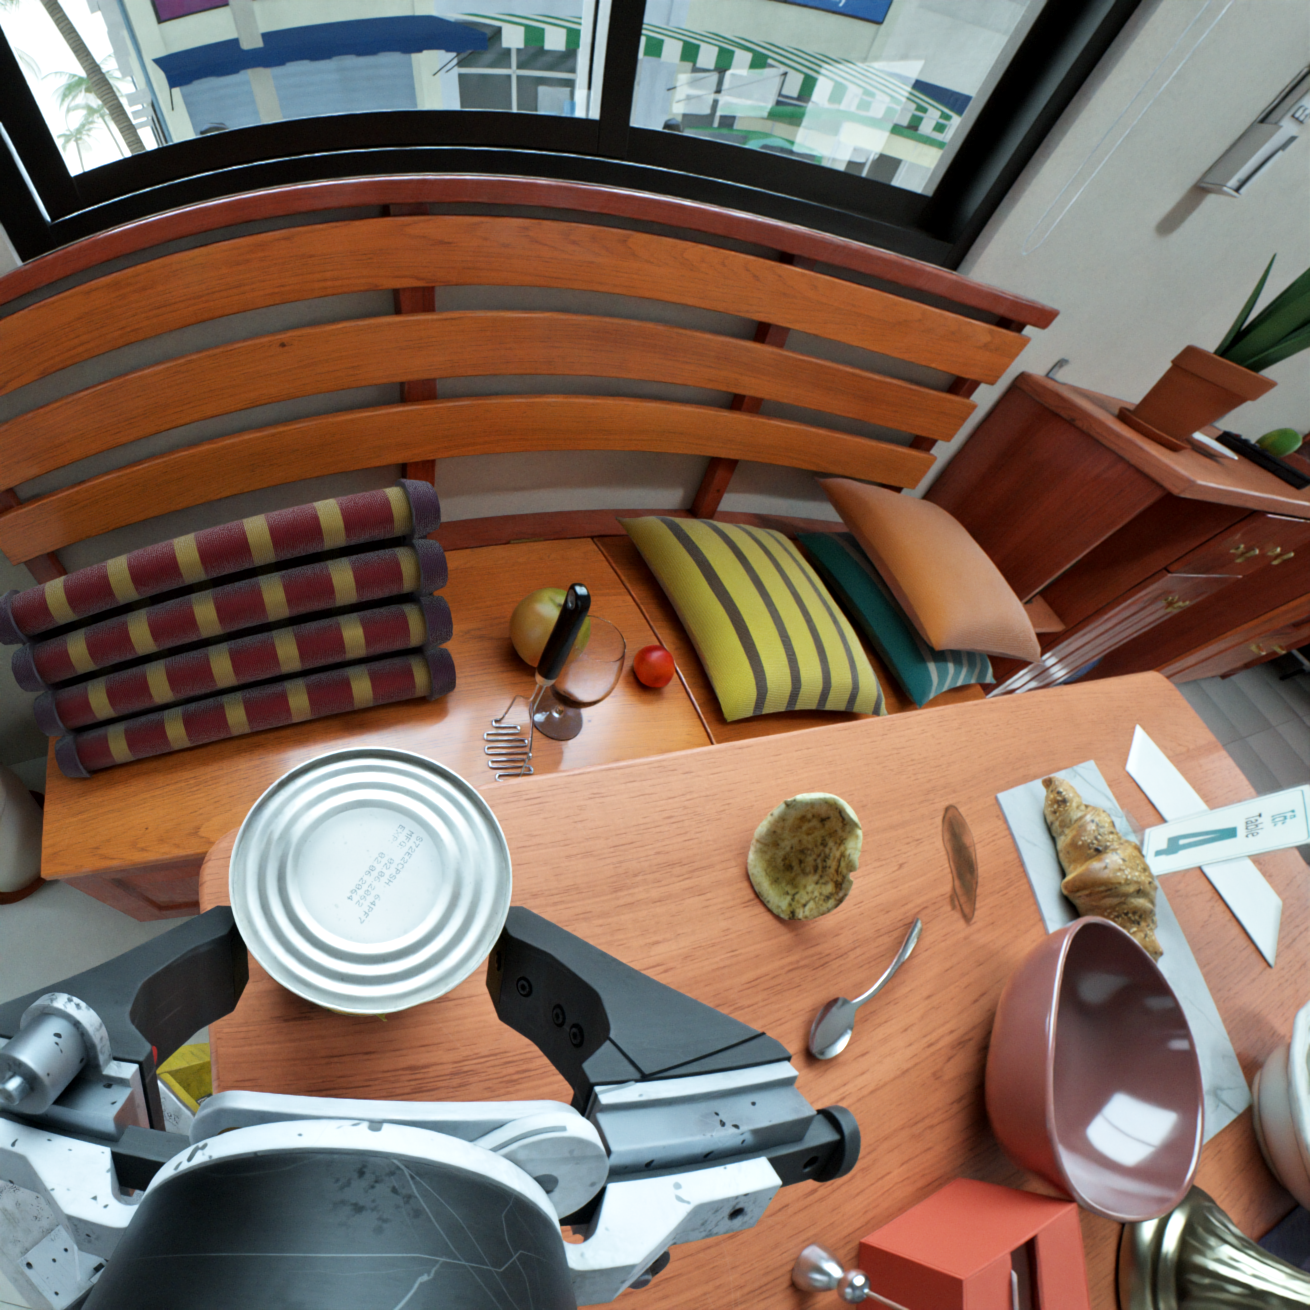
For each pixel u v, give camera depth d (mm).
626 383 414
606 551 596
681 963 172
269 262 330
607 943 187
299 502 674
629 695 518
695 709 488
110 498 604
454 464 597
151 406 487
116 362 464
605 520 615
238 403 489
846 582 391
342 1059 205
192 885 778
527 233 250
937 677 278
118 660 568
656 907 184
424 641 527
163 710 632
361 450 547
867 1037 117
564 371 397
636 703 512
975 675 248
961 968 93
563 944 104
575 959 97
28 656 558
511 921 122
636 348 335
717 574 436
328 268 332
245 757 635
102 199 291
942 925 107
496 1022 191
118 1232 57
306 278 345
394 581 485
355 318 414
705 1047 59
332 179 258
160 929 1045
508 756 541
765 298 193
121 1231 57
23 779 1290
